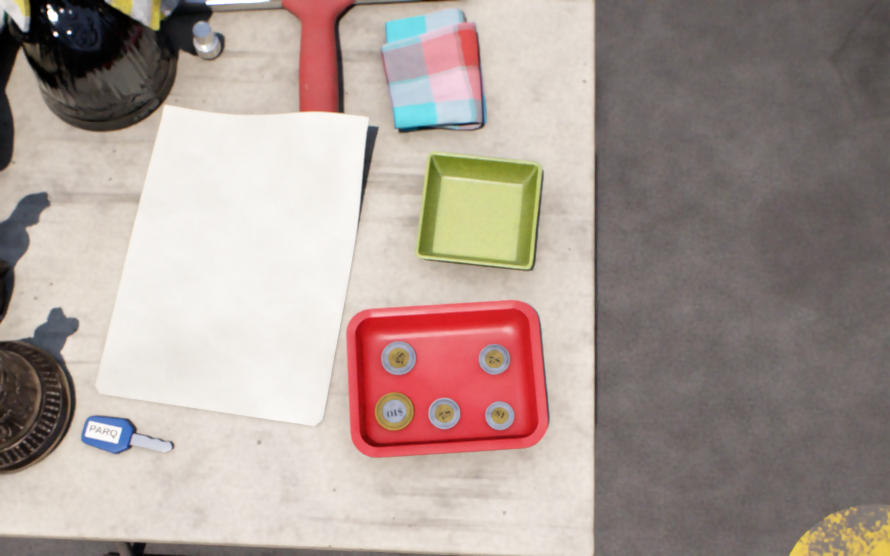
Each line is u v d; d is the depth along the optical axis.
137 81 0.633
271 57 0.671
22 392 0.569
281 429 0.607
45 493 0.598
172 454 0.603
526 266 0.610
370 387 0.609
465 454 0.602
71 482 0.600
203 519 0.593
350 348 0.596
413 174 0.649
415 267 0.633
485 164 0.632
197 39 0.651
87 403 0.612
